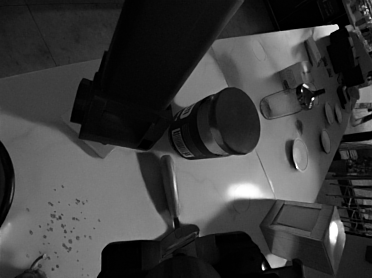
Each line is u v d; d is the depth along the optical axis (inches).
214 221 14.09
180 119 11.49
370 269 53.05
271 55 24.38
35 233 7.94
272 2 104.14
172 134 12.09
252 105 10.74
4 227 7.36
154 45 3.89
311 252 13.78
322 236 13.01
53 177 8.72
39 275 7.10
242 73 19.58
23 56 36.74
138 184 11.14
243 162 17.25
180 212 12.50
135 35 3.66
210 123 9.09
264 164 19.20
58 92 9.43
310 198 24.37
